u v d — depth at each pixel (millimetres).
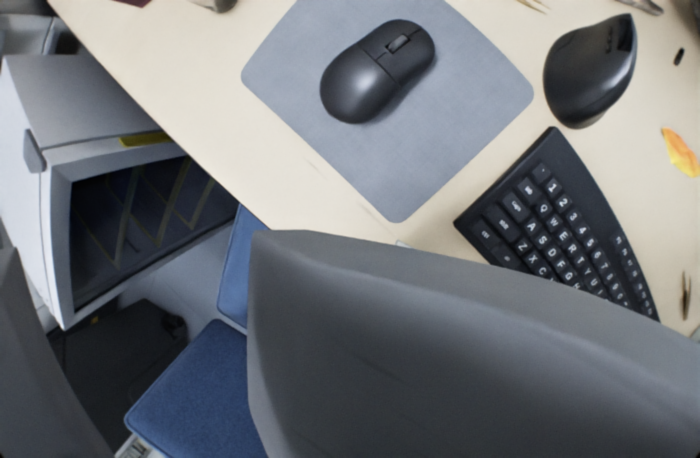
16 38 260
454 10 192
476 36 196
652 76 154
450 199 255
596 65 141
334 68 206
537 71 195
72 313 426
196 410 517
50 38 353
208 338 698
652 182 189
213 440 474
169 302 1553
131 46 272
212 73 264
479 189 245
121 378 1022
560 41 171
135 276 640
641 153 185
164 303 1574
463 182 247
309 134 261
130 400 1077
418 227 271
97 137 327
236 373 643
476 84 212
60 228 301
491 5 185
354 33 219
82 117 322
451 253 271
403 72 196
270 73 248
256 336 55
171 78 276
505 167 232
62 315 391
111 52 282
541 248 234
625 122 182
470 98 217
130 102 449
